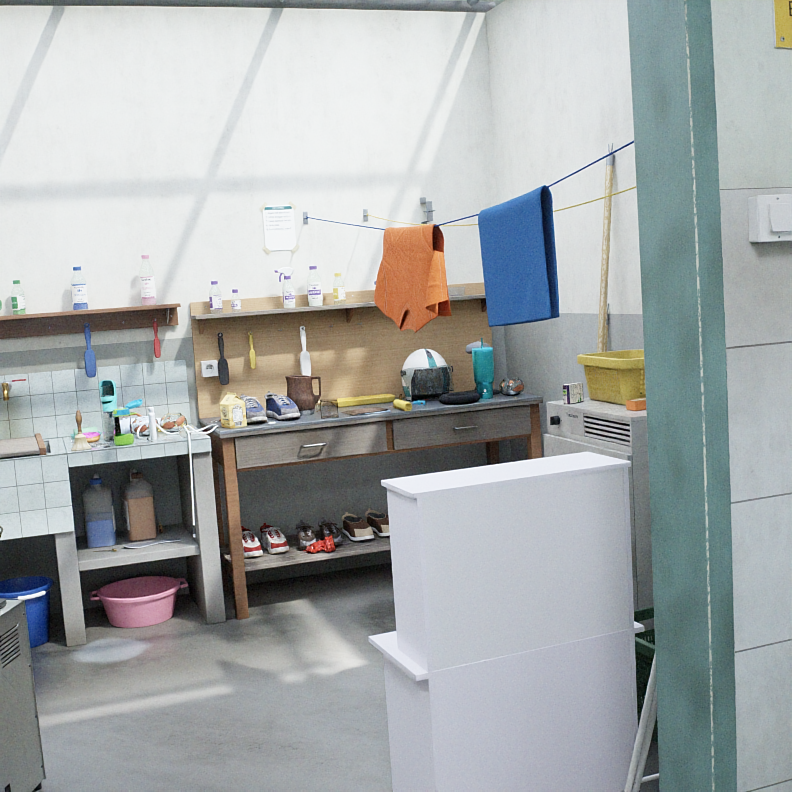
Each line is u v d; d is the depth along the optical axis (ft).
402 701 8.654
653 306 5.794
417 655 8.230
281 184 16.407
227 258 16.217
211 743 10.814
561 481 8.383
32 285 15.301
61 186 15.329
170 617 15.161
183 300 16.044
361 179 16.828
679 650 5.868
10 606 9.636
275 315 16.467
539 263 9.157
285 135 16.369
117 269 15.685
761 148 5.489
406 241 12.179
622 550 8.646
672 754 6.029
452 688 8.157
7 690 9.425
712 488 5.513
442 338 17.422
